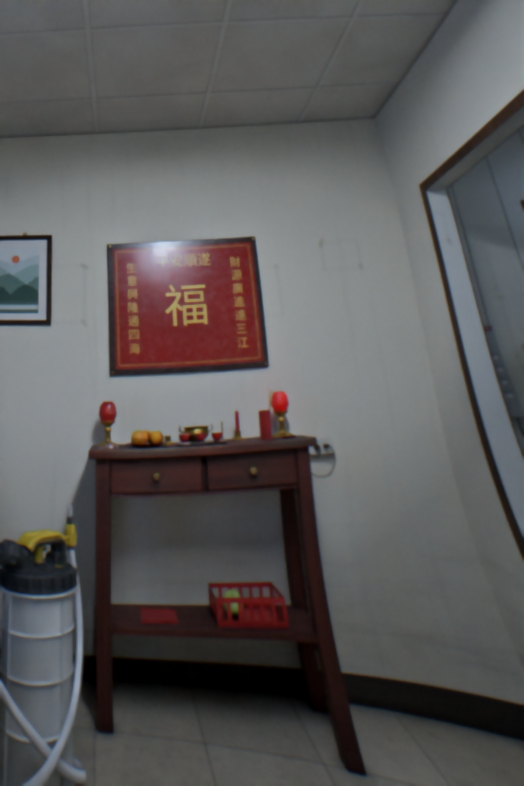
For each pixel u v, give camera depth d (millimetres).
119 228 3066
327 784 1540
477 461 2031
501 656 1892
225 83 2865
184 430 2376
